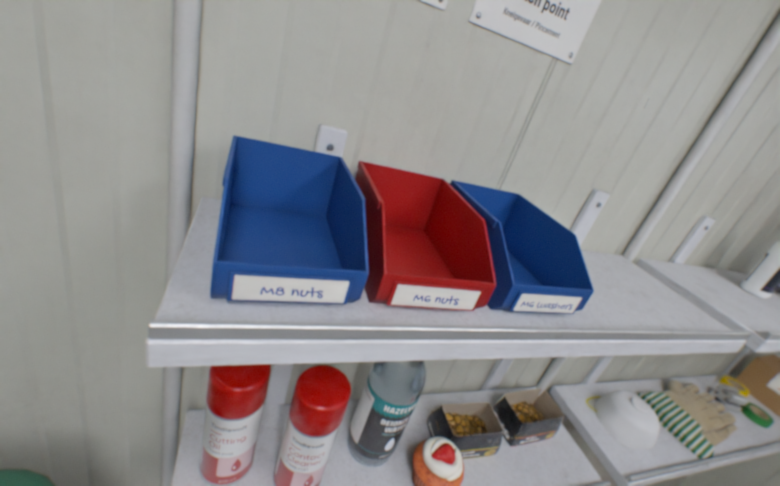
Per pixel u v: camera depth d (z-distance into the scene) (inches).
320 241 14.34
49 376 17.50
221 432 16.00
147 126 13.57
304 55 13.94
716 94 21.12
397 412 18.64
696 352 17.44
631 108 19.81
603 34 17.16
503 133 18.22
